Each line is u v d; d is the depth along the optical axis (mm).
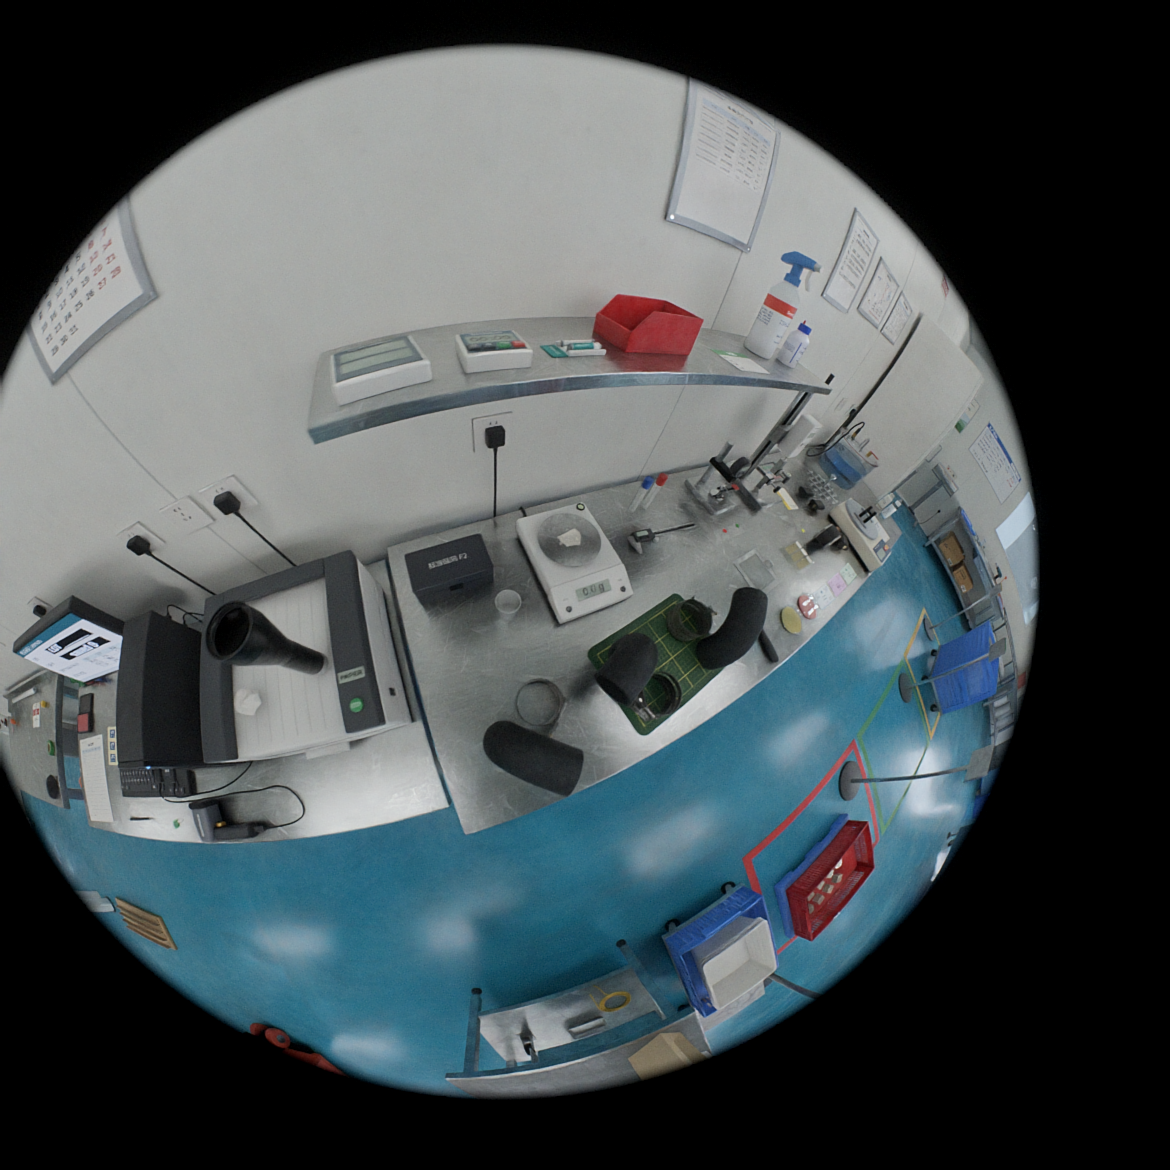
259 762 501
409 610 644
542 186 214
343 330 316
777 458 999
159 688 348
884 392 741
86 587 380
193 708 412
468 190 206
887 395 732
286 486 492
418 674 577
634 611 654
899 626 1424
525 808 461
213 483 406
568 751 397
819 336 505
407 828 997
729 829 954
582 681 578
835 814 874
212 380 282
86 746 388
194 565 532
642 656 456
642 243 300
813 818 897
